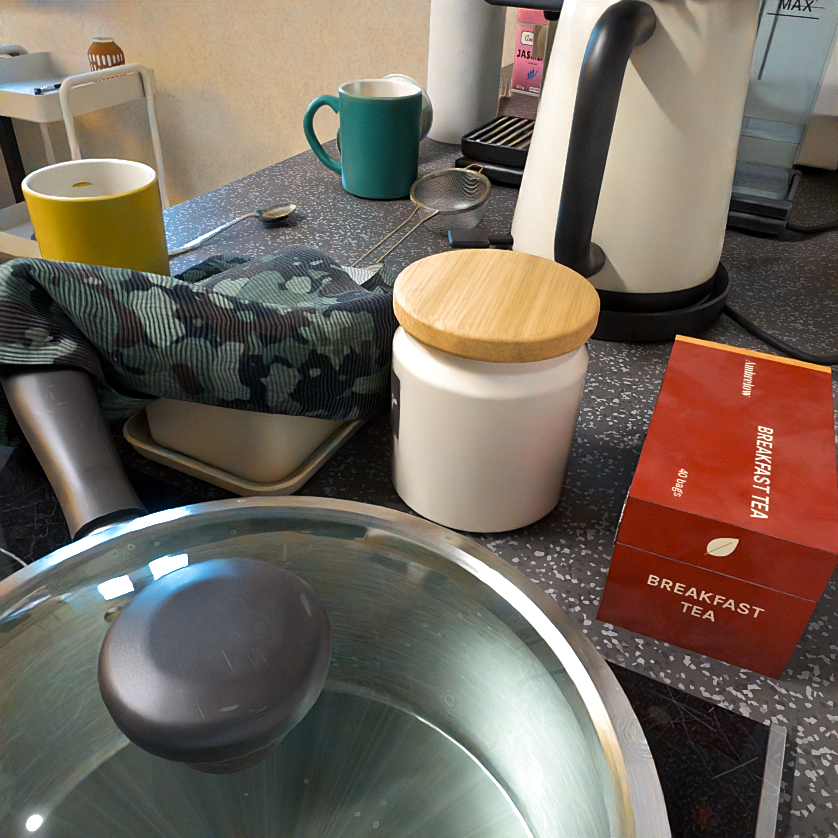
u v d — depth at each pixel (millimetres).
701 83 457
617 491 398
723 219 525
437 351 322
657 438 318
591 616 328
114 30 1819
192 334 322
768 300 595
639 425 448
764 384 356
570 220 445
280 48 1646
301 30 1603
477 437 330
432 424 336
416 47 1511
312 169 815
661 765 267
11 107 1531
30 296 297
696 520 281
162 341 317
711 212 508
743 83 477
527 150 760
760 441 319
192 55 1756
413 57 1524
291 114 1717
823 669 311
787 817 260
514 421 326
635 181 484
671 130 468
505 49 1437
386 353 366
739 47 458
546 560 355
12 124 2044
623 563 305
